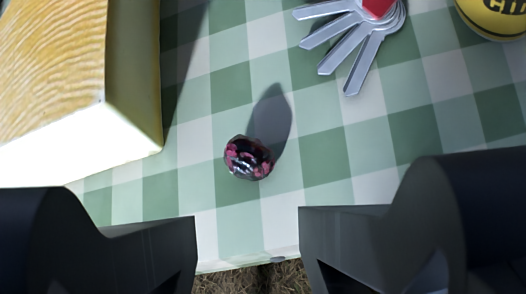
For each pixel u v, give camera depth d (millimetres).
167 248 86
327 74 241
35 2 264
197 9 294
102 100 213
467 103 218
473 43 226
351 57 247
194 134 265
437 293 333
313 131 242
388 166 223
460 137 215
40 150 242
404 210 52
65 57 233
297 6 269
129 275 64
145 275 71
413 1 246
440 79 227
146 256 73
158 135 265
